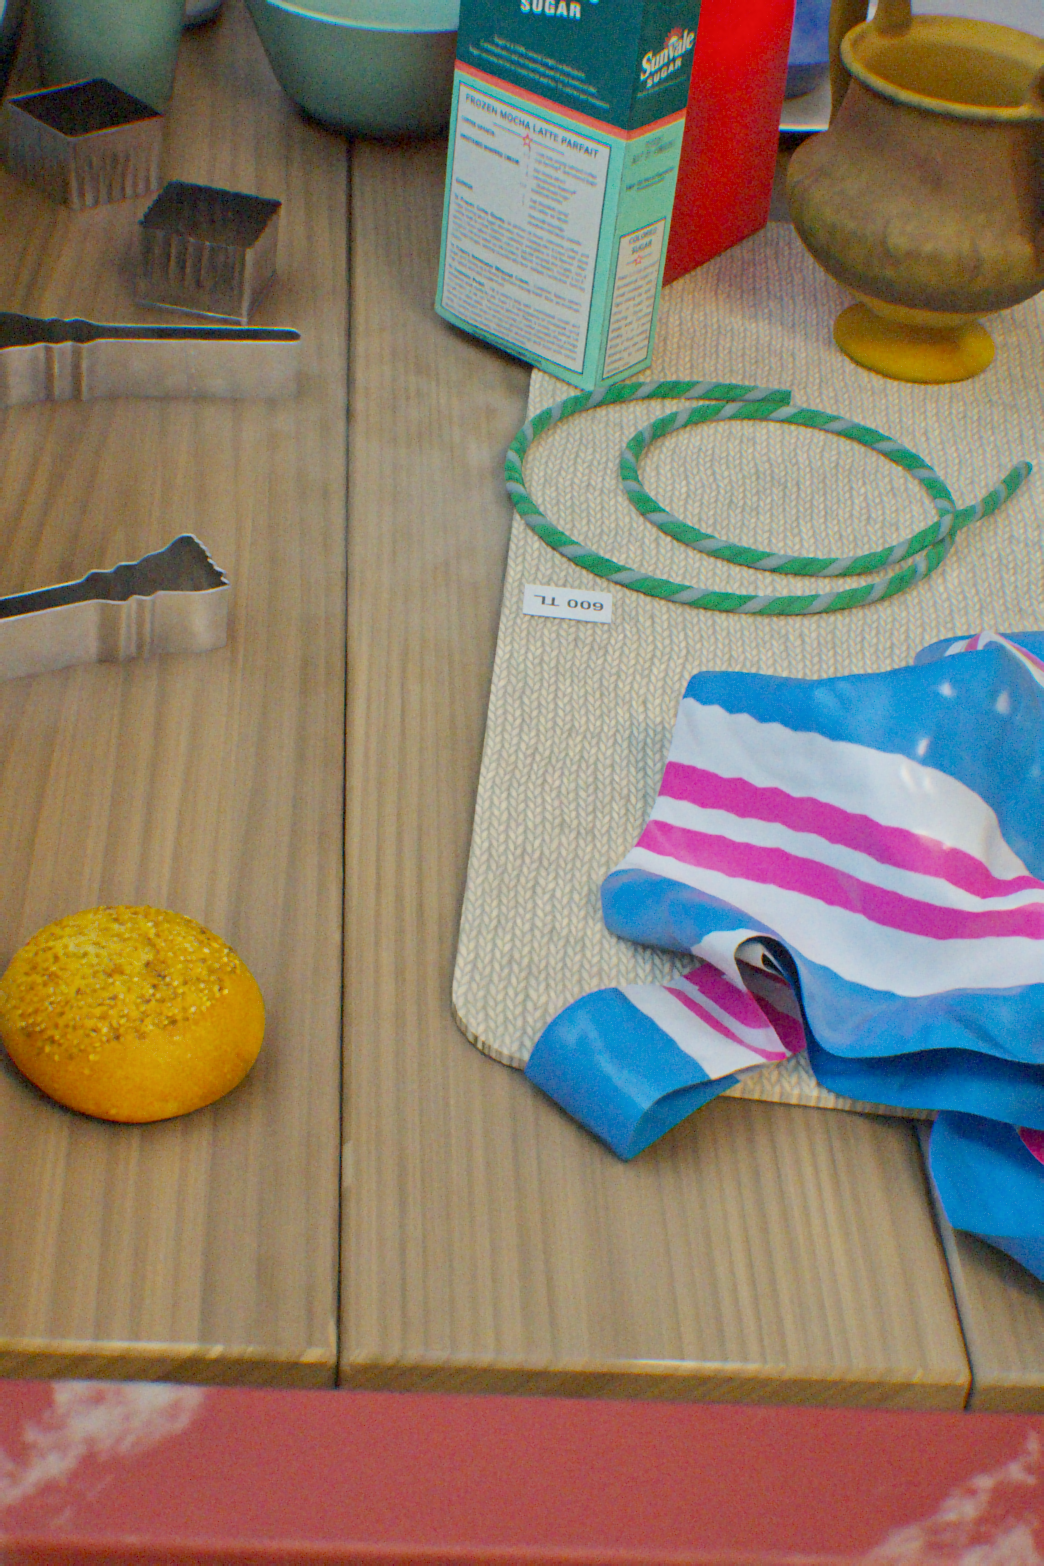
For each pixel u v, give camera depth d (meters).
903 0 1.132
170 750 0.912
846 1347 0.729
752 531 1.051
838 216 1.107
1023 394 1.162
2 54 1.408
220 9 1.419
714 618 0.999
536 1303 0.731
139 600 0.939
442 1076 0.798
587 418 1.109
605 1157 0.778
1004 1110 0.772
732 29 1.168
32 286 1.166
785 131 1.330
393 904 0.859
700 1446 0.534
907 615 1.013
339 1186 0.762
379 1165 0.766
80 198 1.224
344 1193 0.759
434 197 1.275
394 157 1.306
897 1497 0.528
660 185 1.088
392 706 0.944
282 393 1.108
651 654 0.976
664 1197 0.767
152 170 1.245
